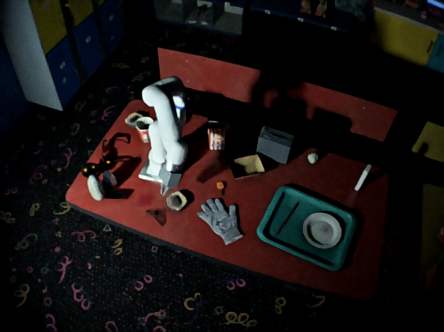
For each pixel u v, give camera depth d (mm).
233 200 1678
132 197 1676
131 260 2249
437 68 2911
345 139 2931
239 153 1852
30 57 2540
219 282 2175
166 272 2208
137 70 3435
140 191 1698
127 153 1838
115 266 2217
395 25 2806
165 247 2316
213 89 2327
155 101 1343
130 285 2142
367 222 1606
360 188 1727
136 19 4054
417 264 1469
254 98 2263
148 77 3368
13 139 2868
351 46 3792
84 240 2320
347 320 2002
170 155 1471
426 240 1534
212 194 1697
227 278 2193
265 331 1978
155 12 3856
